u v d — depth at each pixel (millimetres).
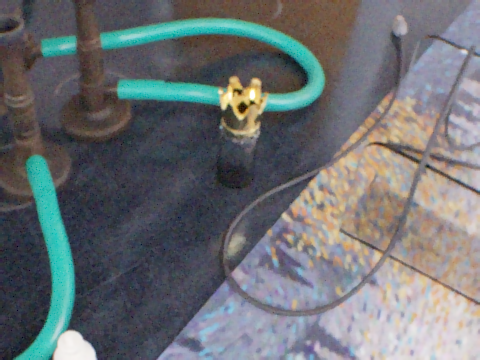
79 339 397
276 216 532
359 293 500
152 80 545
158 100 590
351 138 578
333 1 685
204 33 598
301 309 490
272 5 674
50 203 477
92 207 527
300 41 644
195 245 514
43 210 475
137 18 651
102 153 556
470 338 487
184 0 670
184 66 615
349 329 484
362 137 574
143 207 529
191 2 669
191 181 545
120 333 475
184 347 471
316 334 481
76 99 570
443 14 690
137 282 496
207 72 612
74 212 524
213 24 596
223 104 479
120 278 497
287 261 510
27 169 494
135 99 590
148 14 655
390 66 634
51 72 605
